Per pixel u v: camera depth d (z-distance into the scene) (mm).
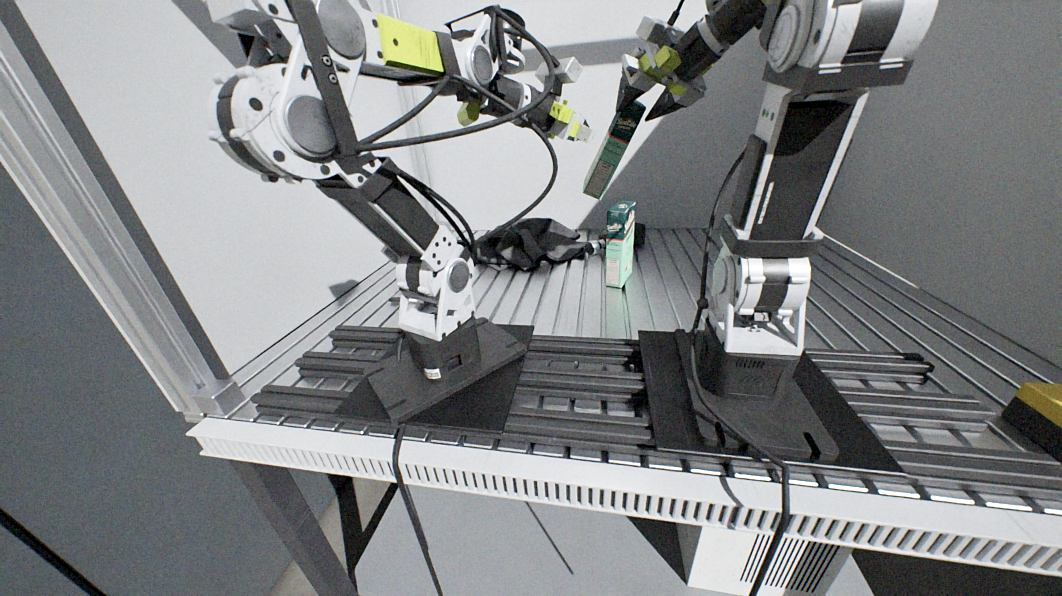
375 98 958
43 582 611
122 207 455
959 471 339
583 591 825
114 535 711
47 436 621
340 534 1201
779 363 379
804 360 480
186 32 521
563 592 826
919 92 711
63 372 638
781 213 347
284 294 693
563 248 1008
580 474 394
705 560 764
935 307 637
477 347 501
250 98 242
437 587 490
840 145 304
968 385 468
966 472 338
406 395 456
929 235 683
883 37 236
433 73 372
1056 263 492
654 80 524
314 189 760
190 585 847
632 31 926
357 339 630
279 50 299
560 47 970
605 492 383
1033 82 523
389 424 465
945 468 340
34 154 358
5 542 570
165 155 499
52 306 624
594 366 553
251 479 596
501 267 927
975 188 601
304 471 1176
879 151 810
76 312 653
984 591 956
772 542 328
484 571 875
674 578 837
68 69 406
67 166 383
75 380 653
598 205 1146
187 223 527
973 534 317
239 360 608
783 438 362
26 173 369
